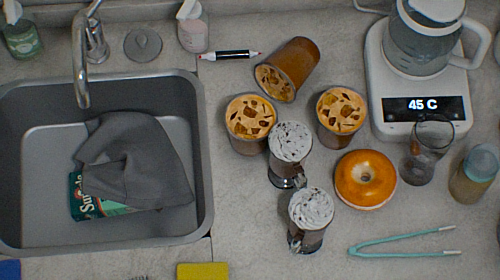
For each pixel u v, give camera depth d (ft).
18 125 6.327
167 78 6.112
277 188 5.798
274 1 6.172
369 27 6.266
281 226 5.701
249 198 5.768
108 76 6.075
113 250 5.620
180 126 6.497
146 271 5.573
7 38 5.843
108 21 6.204
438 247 5.669
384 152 5.909
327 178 5.831
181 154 6.414
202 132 5.932
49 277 5.546
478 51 5.597
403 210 5.759
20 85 6.036
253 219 5.715
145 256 5.609
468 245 5.678
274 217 5.723
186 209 6.258
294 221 5.203
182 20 5.670
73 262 5.585
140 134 6.281
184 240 5.648
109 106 6.345
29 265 5.572
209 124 5.960
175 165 6.328
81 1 6.072
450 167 5.878
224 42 6.198
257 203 5.757
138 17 6.194
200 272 5.482
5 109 6.088
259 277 5.573
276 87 5.949
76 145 6.424
